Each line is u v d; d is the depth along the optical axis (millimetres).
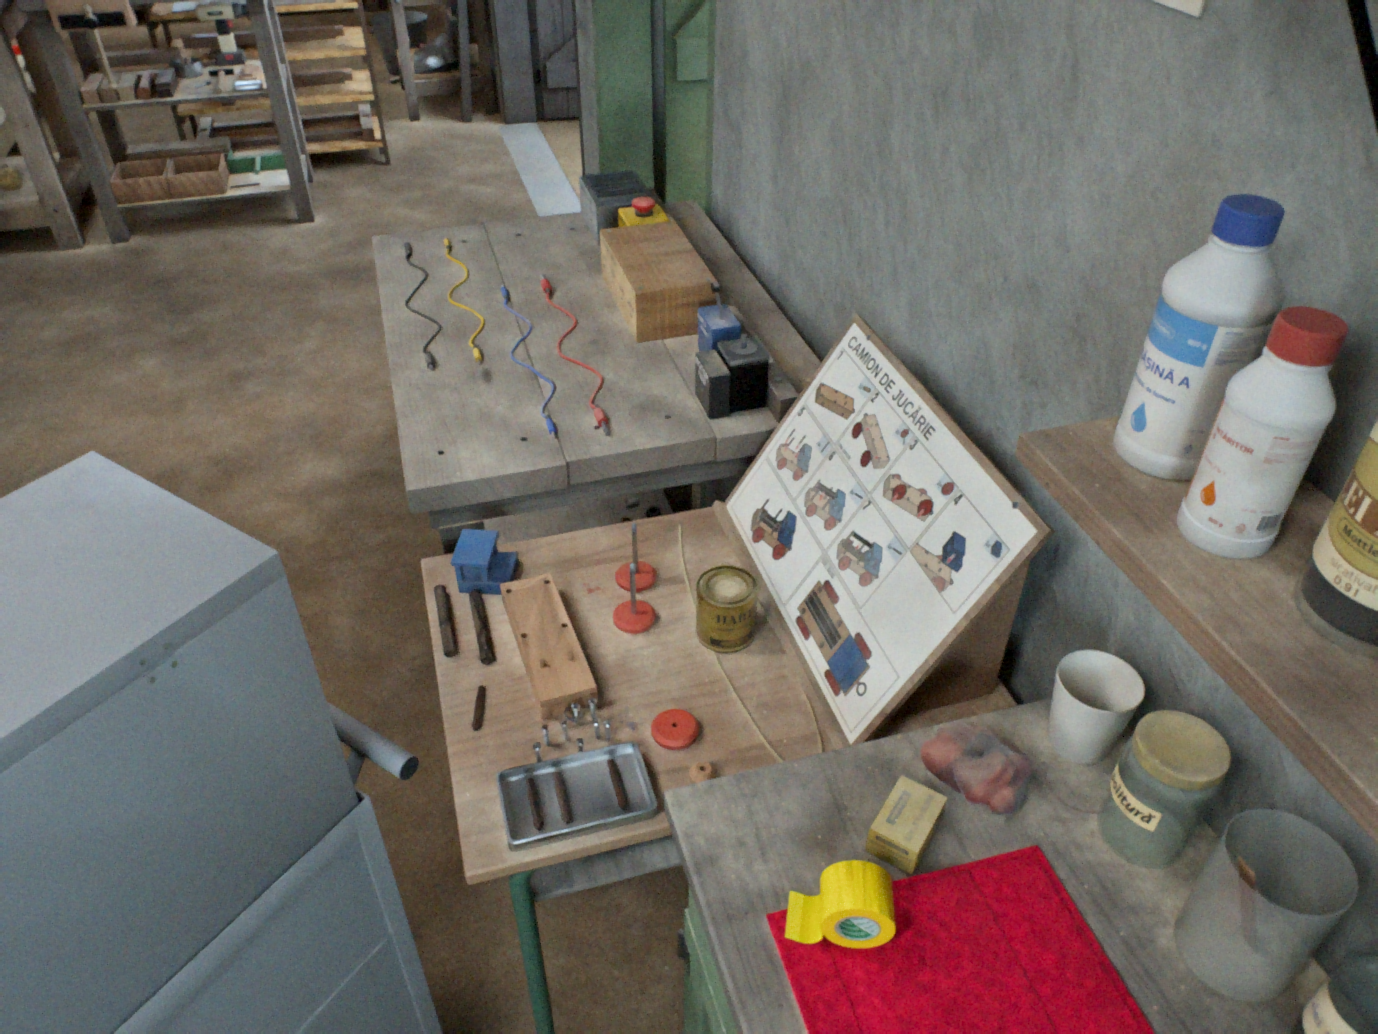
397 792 1965
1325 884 794
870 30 1261
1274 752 822
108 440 2883
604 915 1769
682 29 2761
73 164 3999
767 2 1560
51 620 783
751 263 1841
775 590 1259
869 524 1151
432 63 4990
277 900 996
